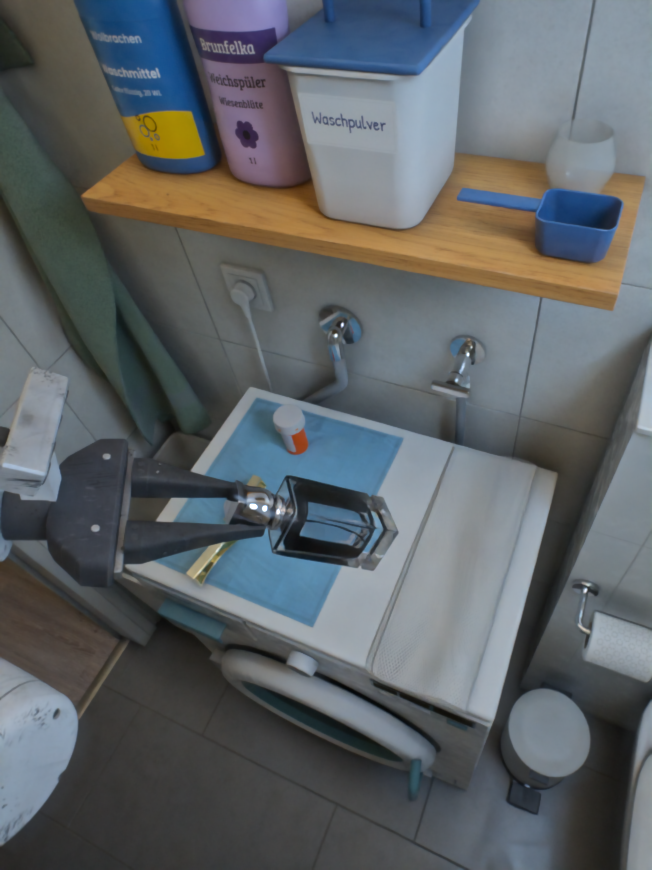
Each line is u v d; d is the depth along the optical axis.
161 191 0.655
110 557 0.397
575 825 1.332
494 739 1.454
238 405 1.095
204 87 0.724
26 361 1.076
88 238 0.917
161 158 0.662
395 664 0.780
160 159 0.664
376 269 0.843
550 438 0.977
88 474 0.435
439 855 1.317
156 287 1.091
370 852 1.328
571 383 0.863
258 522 0.468
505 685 1.532
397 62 0.437
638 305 0.719
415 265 0.550
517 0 0.528
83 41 0.742
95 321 0.994
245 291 0.959
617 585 0.917
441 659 0.764
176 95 0.603
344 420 1.053
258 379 1.196
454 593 0.834
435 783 1.404
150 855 1.355
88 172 0.924
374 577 0.860
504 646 0.784
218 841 1.362
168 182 0.666
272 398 1.100
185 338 1.187
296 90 0.491
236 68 0.545
